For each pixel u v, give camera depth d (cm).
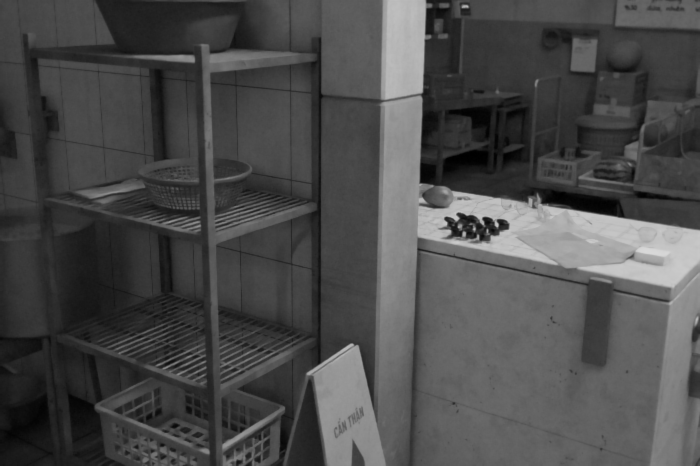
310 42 224.9
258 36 234.6
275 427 249.5
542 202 614.0
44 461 281.7
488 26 770.6
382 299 227.3
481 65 783.1
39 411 314.3
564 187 596.2
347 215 225.5
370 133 215.4
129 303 293.8
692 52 676.4
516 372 234.3
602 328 214.8
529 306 227.5
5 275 247.1
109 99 276.0
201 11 204.3
